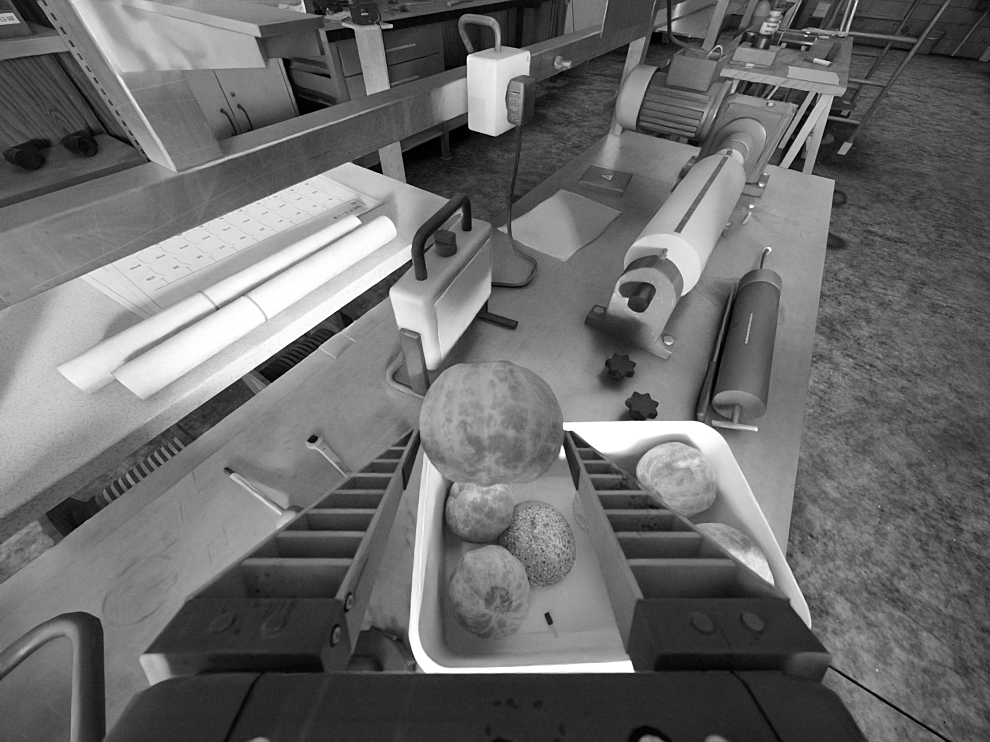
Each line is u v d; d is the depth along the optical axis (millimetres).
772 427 454
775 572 267
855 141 3629
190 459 410
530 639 310
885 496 1311
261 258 605
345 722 60
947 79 5438
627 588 93
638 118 883
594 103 4148
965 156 3463
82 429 401
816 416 1522
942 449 1441
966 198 2886
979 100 4748
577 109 3992
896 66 5901
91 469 386
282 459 407
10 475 366
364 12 1718
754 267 671
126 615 313
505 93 484
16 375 443
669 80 807
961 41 6501
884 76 5433
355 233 590
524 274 636
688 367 512
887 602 1101
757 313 505
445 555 348
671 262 455
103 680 221
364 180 800
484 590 276
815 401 1571
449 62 3513
